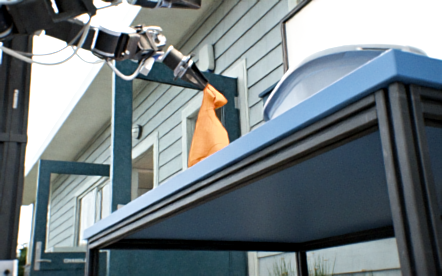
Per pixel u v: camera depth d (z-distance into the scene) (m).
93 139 7.855
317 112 0.690
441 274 0.538
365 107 0.630
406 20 1.783
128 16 4.716
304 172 0.984
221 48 4.297
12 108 1.081
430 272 0.529
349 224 1.648
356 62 0.903
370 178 1.049
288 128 0.746
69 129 7.484
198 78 1.582
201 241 1.902
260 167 0.821
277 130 0.771
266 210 1.363
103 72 5.749
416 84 0.604
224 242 1.944
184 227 1.593
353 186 1.116
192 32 4.875
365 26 1.955
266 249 2.020
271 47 3.593
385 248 2.504
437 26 1.669
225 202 1.239
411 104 0.593
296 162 0.779
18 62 1.113
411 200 0.551
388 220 1.587
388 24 1.853
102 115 6.997
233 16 4.170
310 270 2.967
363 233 1.786
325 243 1.965
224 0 4.365
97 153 7.560
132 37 1.430
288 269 3.154
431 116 0.607
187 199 1.059
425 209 0.561
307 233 1.828
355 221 1.591
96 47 1.383
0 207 1.019
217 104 1.592
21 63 1.115
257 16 3.817
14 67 1.107
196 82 1.611
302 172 0.983
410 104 0.594
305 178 1.031
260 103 3.662
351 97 0.635
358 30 1.987
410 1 1.779
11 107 1.081
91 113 6.914
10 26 0.973
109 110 6.832
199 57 4.517
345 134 0.658
